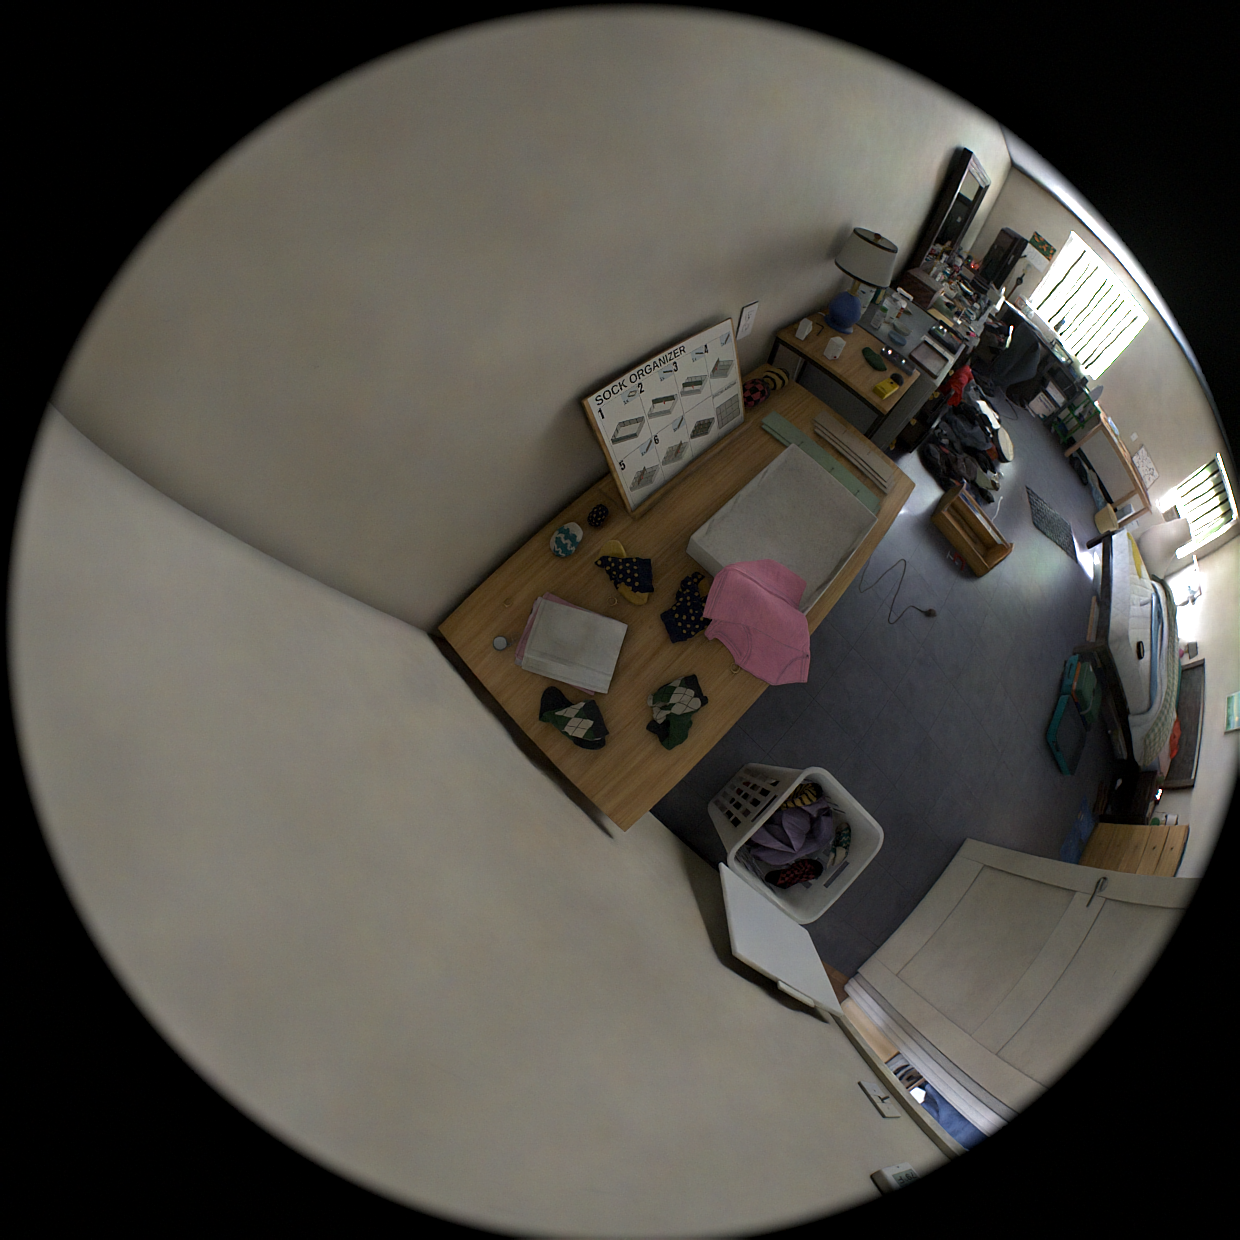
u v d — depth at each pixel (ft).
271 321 0.538
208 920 0.186
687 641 2.637
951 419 5.809
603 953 1.055
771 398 3.144
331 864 0.549
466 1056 0.349
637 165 0.813
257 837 0.418
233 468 0.777
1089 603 5.244
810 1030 1.221
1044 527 5.633
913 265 3.158
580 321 1.552
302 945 0.323
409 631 2.337
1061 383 4.976
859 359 2.858
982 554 5.409
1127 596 3.484
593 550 2.785
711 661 2.606
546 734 2.502
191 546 0.649
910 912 4.064
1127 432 3.621
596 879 1.616
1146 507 3.695
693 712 2.452
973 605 5.211
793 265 2.120
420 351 1.106
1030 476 6.020
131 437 0.300
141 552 0.398
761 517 2.833
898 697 4.894
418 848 0.860
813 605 2.439
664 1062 0.614
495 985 0.603
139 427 0.315
